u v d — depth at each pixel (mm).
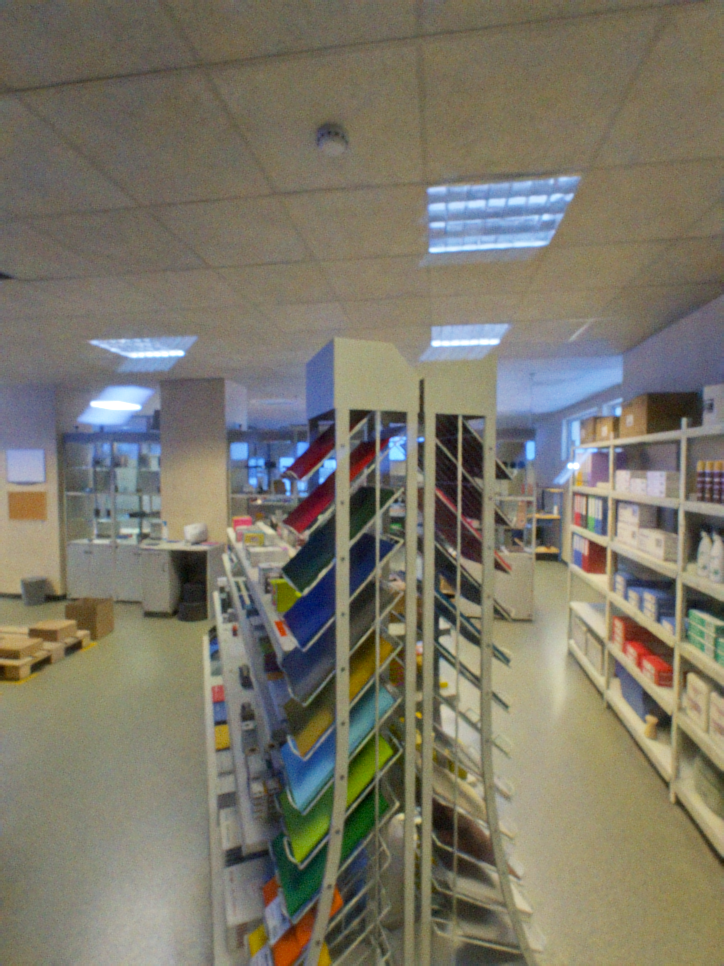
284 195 1837
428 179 1736
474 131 1485
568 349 4248
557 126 1460
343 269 2534
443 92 1329
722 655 2107
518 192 1844
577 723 3242
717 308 2919
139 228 2096
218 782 2063
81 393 6498
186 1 1066
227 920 1490
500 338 3881
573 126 1460
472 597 1476
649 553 2866
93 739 3034
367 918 1513
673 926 1797
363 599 1295
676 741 2458
